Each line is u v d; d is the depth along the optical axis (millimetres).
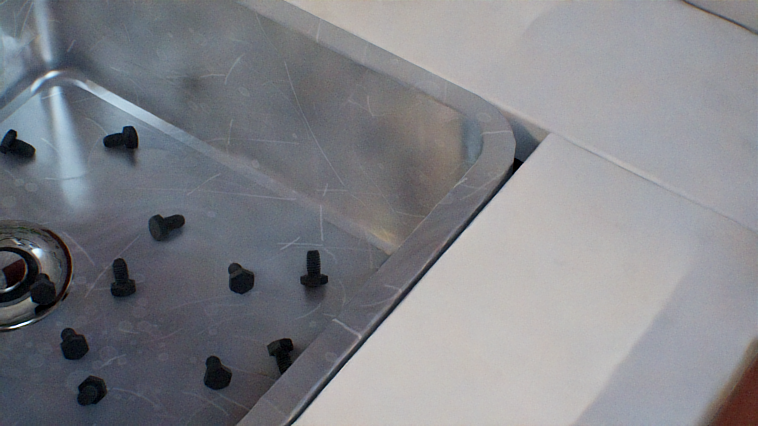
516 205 582
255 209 704
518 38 639
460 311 551
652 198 586
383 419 522
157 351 653
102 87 748
